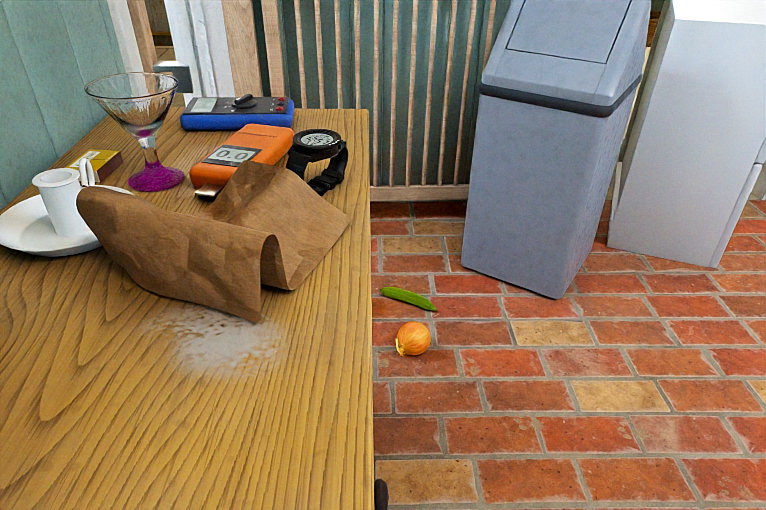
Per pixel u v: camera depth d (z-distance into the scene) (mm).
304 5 1816
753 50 1527
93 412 344
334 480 307
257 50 1752
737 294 1767
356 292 447
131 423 337
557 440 1288
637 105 2383
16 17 600
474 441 1281
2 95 576
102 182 600
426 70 1945
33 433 331
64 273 463
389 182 2042
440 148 1975
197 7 1688
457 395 1395
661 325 1634
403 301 1704
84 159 558
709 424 1339
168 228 403
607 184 1754
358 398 355
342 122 764
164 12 4038
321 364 380
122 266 457
